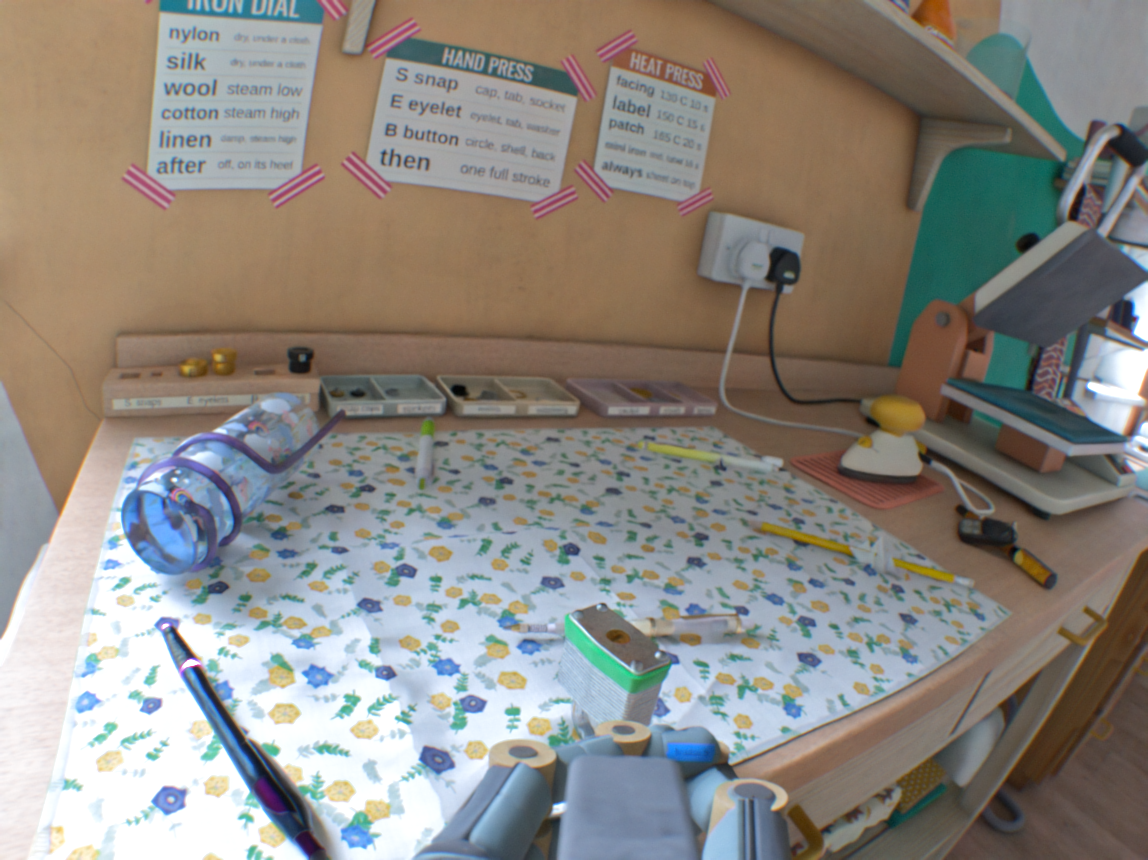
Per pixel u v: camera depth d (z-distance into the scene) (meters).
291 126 0.517
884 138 0.866
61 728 0.189
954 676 0.330
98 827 0.159
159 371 0.492
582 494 0.482
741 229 0.764
